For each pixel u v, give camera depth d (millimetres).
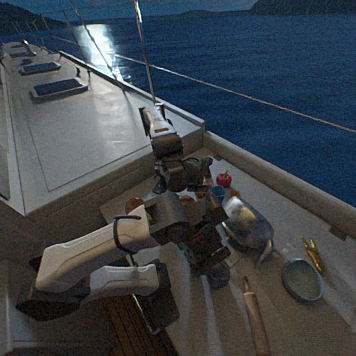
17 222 661
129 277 403
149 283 439
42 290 245
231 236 606
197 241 353
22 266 760
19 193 739
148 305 1294
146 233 261
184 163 484
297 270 602
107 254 266
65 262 255
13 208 628
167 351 1116
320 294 513
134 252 287
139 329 1197
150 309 1276
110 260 282
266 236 565
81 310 990
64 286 265
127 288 395
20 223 670
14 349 525
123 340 1159
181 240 300
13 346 522
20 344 545
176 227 269
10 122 1254
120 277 385
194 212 324
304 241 669
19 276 709
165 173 426
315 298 516
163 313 527
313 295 536
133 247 278
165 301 548
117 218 282
